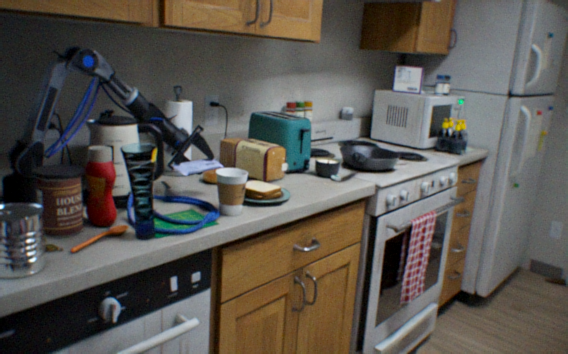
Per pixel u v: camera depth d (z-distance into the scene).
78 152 1.530
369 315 1.900
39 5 1.070
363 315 1.919
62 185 1.073
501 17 2.554
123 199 1.322
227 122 1.868
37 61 1.404
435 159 2.293
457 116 2.688
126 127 1.303
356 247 1.808
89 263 0.987
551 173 3.326
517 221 3.008
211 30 1.464
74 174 1.085
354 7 2.524
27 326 0.914
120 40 1.583
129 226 1.196
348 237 1.748
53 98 1.216
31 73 1.398
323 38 2.381
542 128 3.013
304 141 1.830
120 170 1.305
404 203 1.964
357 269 1.848
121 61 1.601
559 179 3.297
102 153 1.139
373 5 2.540
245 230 1.288
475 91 2.697
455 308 2.881
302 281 1.581
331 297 1.745
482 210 2.754
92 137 1.304
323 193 1.602
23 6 1.046
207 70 1.878
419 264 2.016
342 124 2.543
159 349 1.180
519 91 2.541
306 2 1.740
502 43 2.568
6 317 0.881
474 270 2.831
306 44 2.293
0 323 0.875
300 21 1.731
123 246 1.079
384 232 1.854
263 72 2.113
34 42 1.387
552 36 2.677
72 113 1.512
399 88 2.580
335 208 1.675
